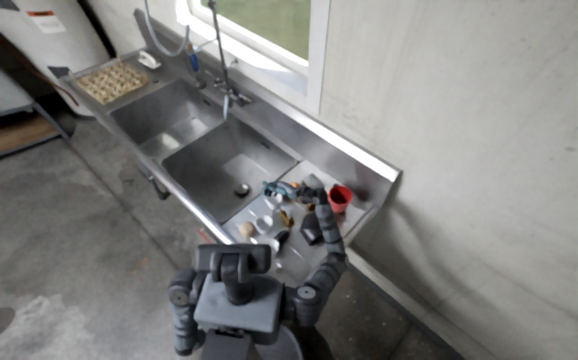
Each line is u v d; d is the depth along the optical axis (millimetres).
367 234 1744
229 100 1661
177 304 940
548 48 756
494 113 891
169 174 1732
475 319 1510
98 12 2745
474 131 958
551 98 799
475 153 998
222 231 1360
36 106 2705
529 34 760
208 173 1972
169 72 2126
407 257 1599
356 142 1360
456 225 1233
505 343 1471
